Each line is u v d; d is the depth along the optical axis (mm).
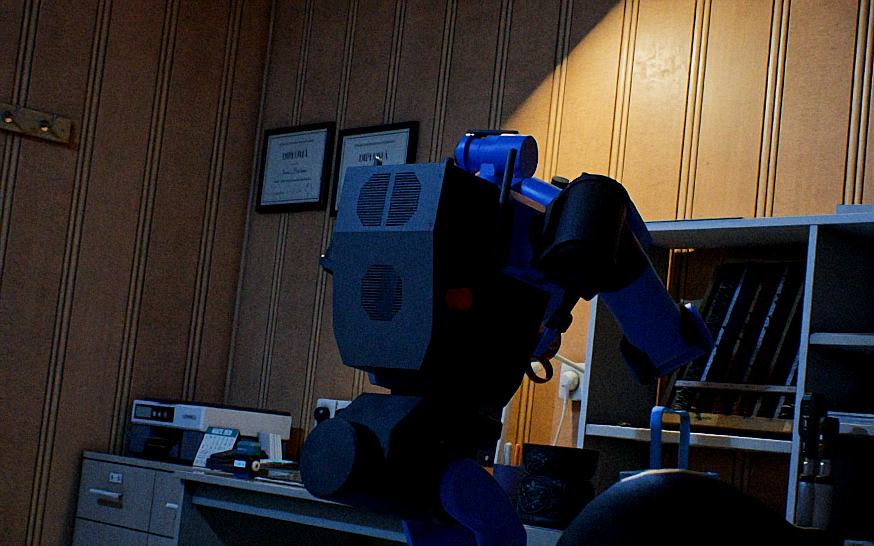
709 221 3122
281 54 4762
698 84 3504
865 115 3162
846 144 3185
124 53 4480
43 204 4309
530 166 2381
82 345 4383
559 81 3841
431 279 2154
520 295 2254
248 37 4763
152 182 4537
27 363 4273
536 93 3893
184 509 3640
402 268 2190
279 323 4556
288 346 4506
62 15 4352
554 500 2784
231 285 4713
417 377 2254
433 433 2205
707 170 3446
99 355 4418
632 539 965
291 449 4421
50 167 4324
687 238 3285
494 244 2192
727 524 934
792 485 2883
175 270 4585
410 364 2179
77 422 4370
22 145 4269
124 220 4475
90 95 4407
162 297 4555
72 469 4359
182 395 4598
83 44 4394
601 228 2152
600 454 3320
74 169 4372
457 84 4124
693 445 3208
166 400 4282
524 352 2285
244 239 4740
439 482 2215
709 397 3130
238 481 3447
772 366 3083
